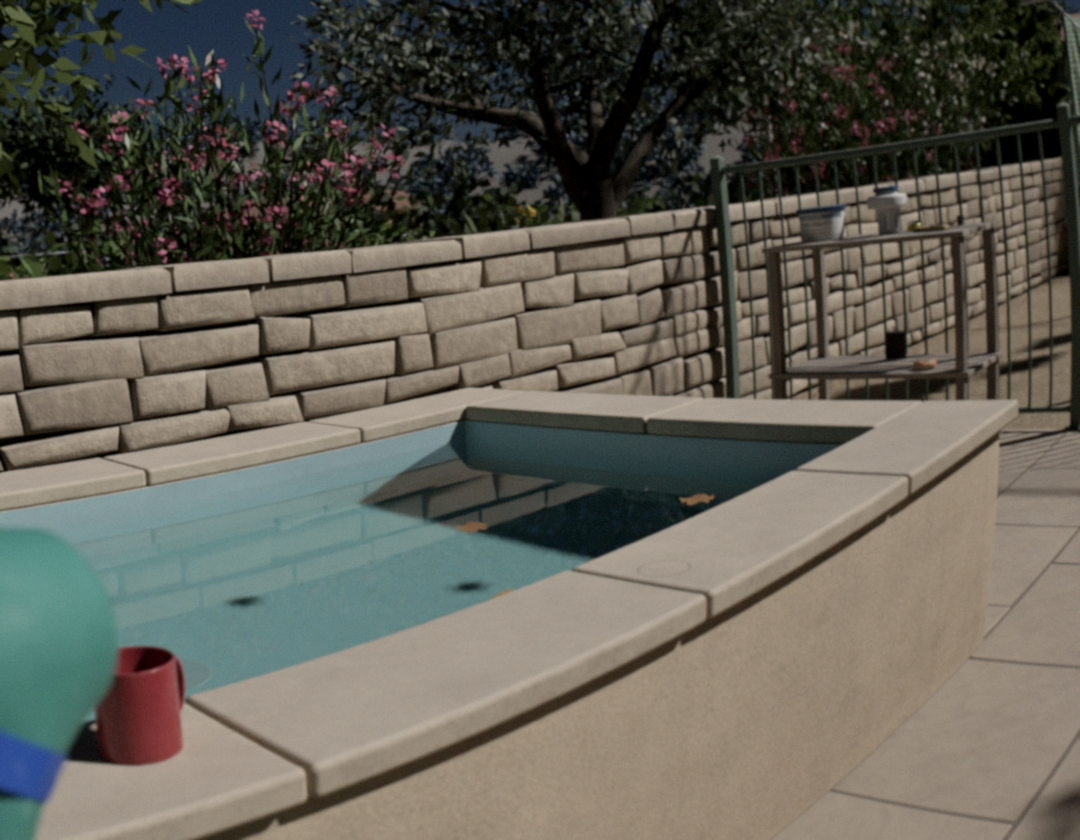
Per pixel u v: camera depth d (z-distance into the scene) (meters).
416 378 3.835
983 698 1.520
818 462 1.714
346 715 1.056
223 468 2.638
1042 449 2.930
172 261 5.690
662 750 1.209
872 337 5.364
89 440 3.272
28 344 3.227
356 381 3.785
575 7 8.575
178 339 3.438
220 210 5.988
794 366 4.019
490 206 12.219
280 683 1.169
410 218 11.915
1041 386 3.808
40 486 2.442
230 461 2.648
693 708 1.240
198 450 2.747
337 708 1.077
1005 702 1.466
